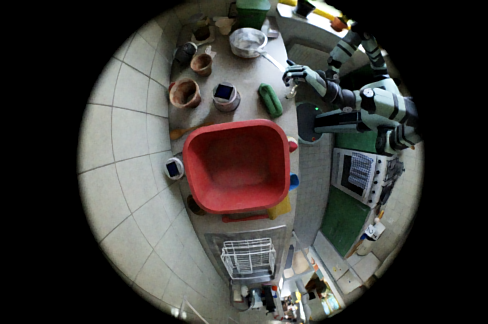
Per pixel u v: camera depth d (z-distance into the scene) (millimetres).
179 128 434
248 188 480
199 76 392
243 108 442
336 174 1345
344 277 723
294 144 427
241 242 590
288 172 352
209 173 465
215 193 440
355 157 940
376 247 694
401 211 467
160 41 201
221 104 328
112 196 130
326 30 275
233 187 498
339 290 624
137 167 238
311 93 1280
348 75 805
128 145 202
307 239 1832
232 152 471
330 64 298
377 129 323
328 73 315
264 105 445
